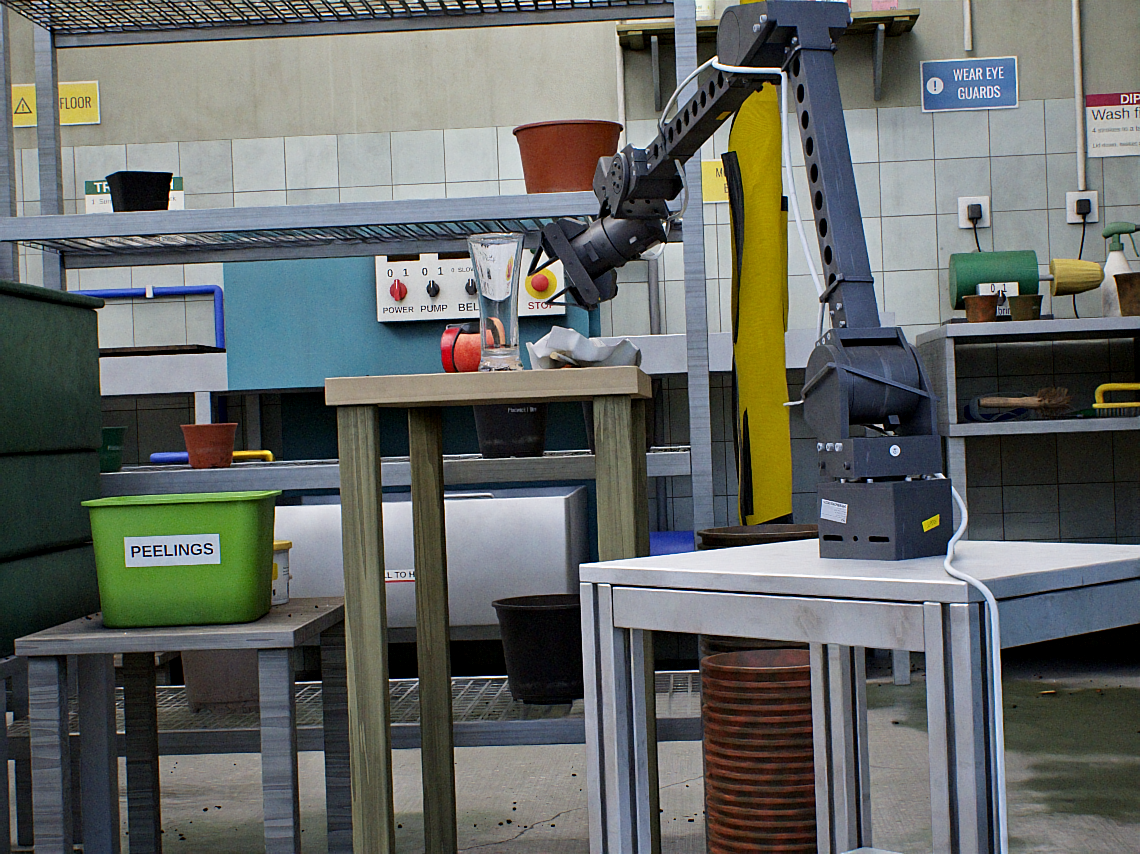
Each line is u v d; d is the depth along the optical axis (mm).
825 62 1743
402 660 5253
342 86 5256
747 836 2144
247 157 5275
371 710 2046
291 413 5230
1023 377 5136
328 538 4455
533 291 4540
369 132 5252
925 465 1618
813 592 1477
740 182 2571
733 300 2575
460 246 3108
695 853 2895
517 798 3369
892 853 1785
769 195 2612
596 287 2298
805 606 1486
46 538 2350
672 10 3083
